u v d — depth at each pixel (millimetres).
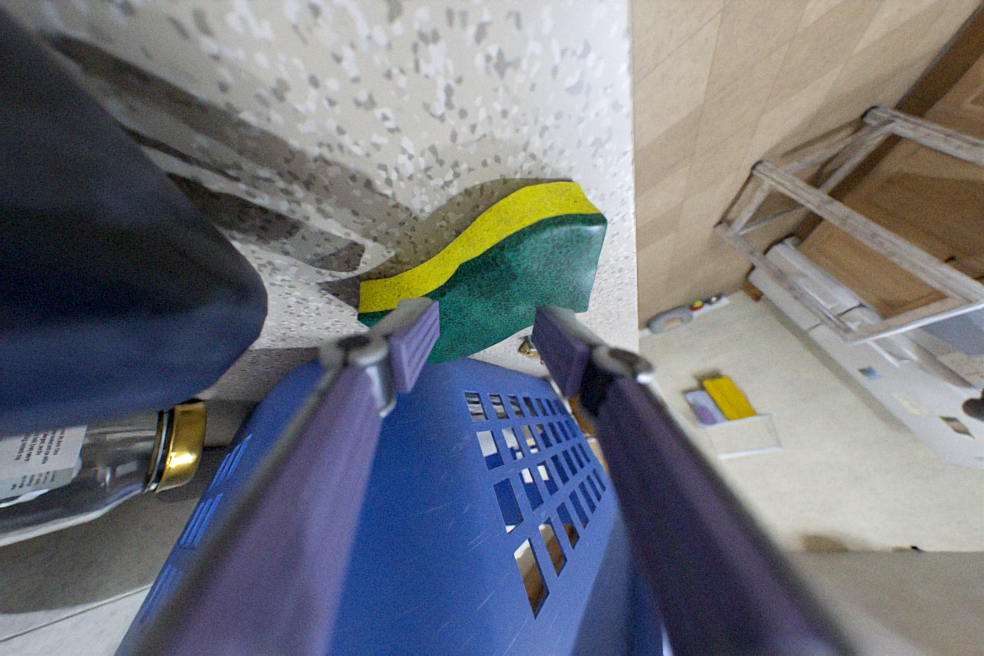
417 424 127
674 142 933
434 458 119
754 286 2304
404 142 63
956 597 1280
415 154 66
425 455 117
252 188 65
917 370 1312
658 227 1355
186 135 53
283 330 121
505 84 57
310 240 81
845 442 1910
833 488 1883
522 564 760
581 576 147
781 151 1084
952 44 834
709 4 623
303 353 145
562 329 60
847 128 1055
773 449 2110
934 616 1219
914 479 1699
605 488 277
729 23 664
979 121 824
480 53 52
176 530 288
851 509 1811
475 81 56
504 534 121
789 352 2225
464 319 106
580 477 239
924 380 1305
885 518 1722
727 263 1934
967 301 707
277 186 65
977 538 1522
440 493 109
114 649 233
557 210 72
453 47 50
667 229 1388
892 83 920
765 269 1252
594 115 67
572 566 146
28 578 217
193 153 56
